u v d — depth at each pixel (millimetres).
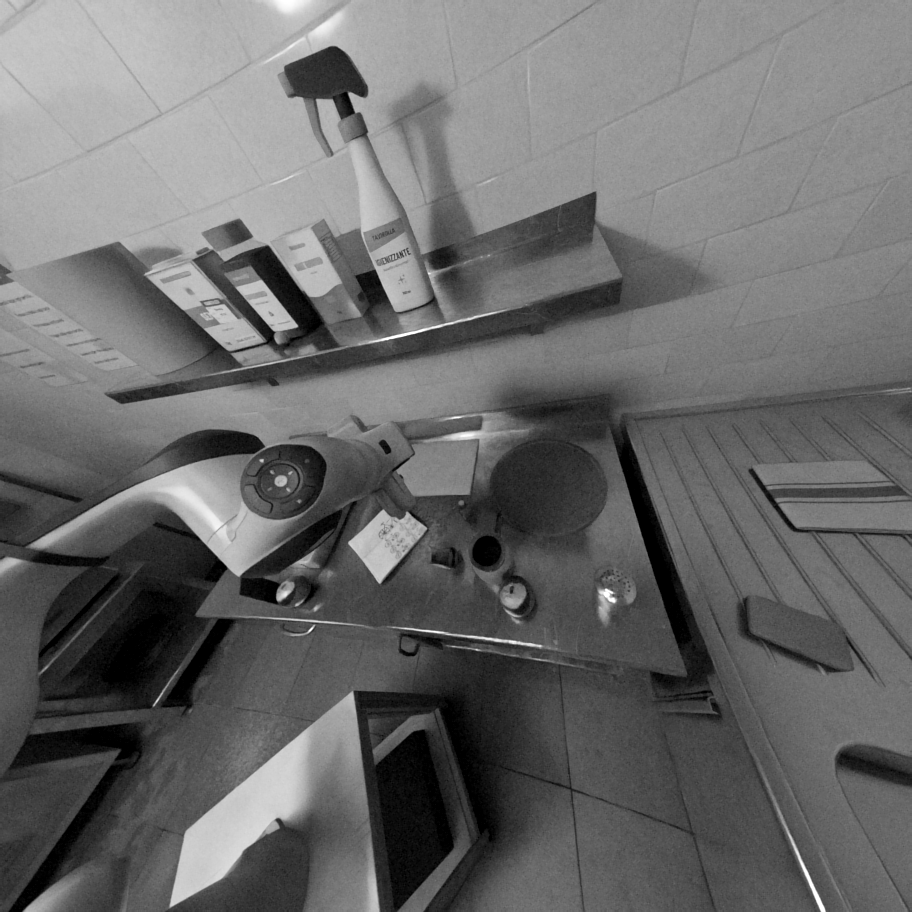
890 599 524
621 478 776
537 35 433
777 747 460
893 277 596
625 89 456
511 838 1039
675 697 814
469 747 1188
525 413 936
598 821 1009
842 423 719
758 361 736
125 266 632
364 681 1436
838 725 461
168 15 479
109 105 560
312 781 694
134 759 1545
